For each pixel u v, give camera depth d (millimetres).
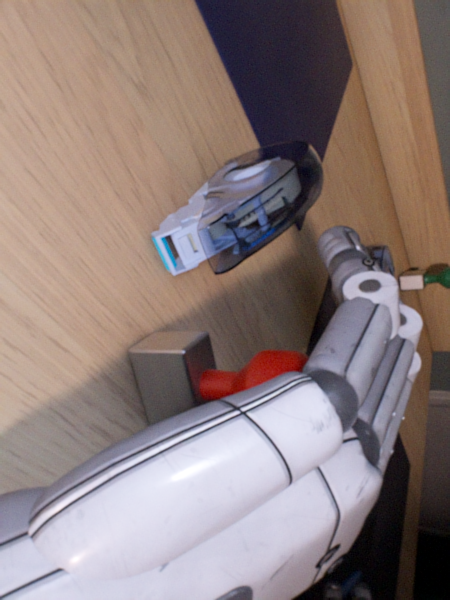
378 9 516
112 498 86
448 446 1278
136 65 236
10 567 82
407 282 703
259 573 99
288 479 96
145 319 234
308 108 422
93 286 206
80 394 198
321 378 105
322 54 459
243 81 323
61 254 193
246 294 320
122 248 222
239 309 311
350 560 474
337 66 497
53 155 191
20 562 82
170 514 87
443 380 1045
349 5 521
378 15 521
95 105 212
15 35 179
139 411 228
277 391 100
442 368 1013
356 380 105
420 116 592
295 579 114
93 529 84
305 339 403
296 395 98
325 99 461
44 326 185
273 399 98
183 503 88
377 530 560
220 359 290
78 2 206
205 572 93
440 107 596
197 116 279
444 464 1369
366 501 112
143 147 238
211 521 90
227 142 307
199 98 282
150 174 242
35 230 183
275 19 371
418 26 528
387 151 642
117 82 224
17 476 172
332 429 97
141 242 234
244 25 327
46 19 191
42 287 185
